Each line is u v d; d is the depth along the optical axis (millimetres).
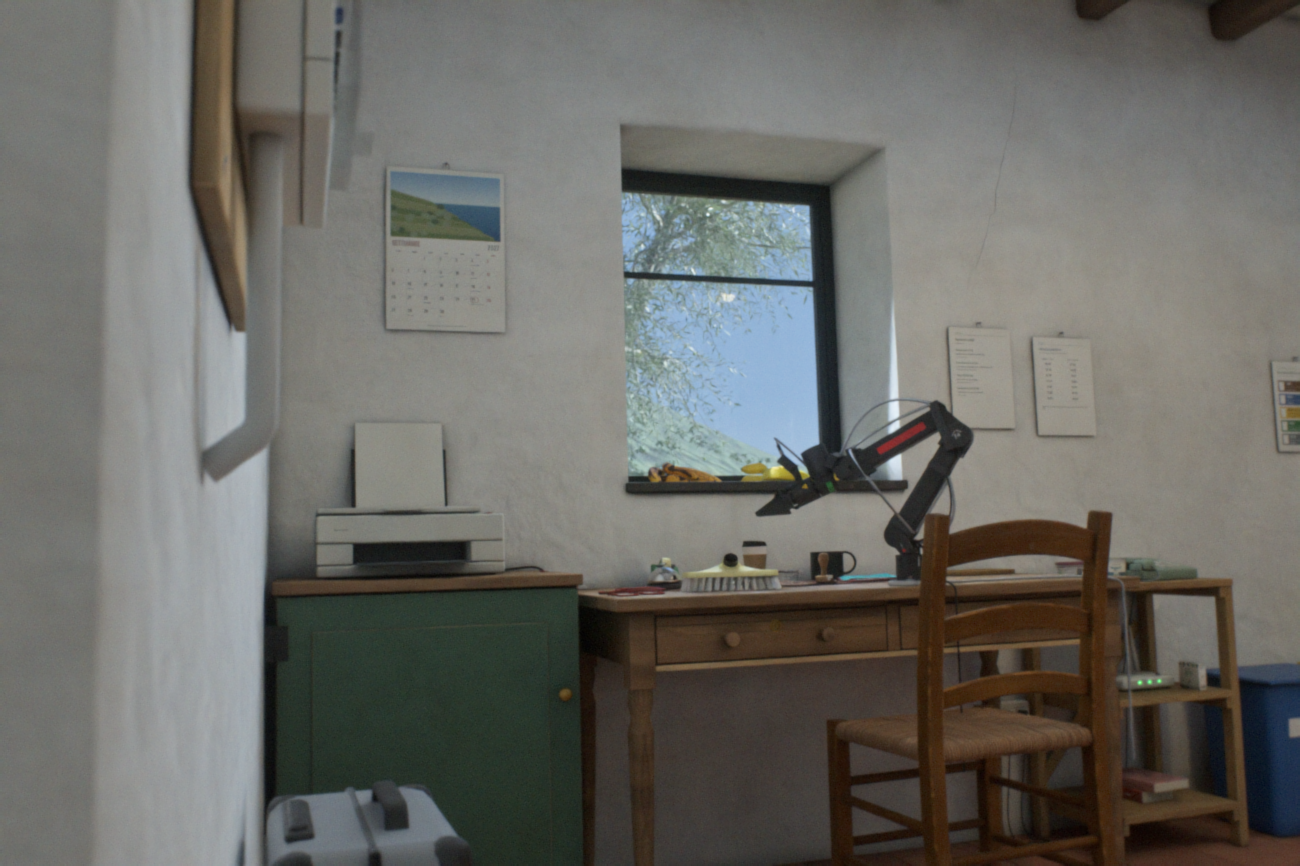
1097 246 3506
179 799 666
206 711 869
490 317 2894
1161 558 3455
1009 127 3452
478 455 2856
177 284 652
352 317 2799
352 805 1451
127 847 470
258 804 1926
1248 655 3519
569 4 3059
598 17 3081
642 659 2327
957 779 3166
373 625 2282
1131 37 3638
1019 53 3494
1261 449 3619
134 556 490
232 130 826
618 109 3070
